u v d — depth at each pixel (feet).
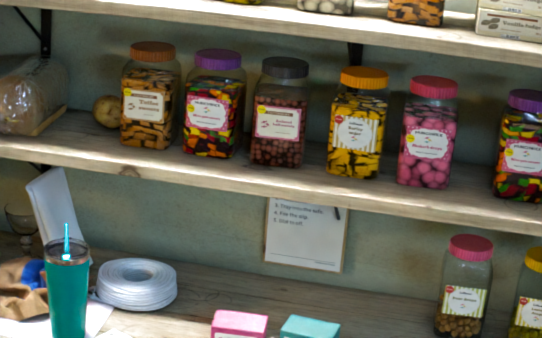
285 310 6.823
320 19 5.743
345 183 6.148
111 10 5.853
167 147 6.452
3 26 7.069
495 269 6.956
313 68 6.715
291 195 6.037
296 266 7.220
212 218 7.266
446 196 6.069
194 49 6.838
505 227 5.828
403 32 5.593
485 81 6.502
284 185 6.037
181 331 6.440
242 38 6.741
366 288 7.212
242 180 6.070
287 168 6.321
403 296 7.149
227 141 6.312
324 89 6.751
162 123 6.366
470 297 6.455
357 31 5.600
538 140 5.896
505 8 5.657
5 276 6.656
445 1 5.835
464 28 5.871
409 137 6.049
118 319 6.516
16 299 6.418
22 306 6.347
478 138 6.649
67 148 6.361
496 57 5.487
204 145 6.351
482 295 6.437
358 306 6.956
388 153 6.754
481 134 6.635
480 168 6.613
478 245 6.467
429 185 6.141
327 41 6.629
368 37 5.599
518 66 6.420
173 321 6.556
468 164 6.670
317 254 7.150
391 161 6.604
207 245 7.352
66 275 5.908
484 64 6.464
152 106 6.330
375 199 5.939
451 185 6.258
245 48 6.762
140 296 6.549
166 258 7.463
